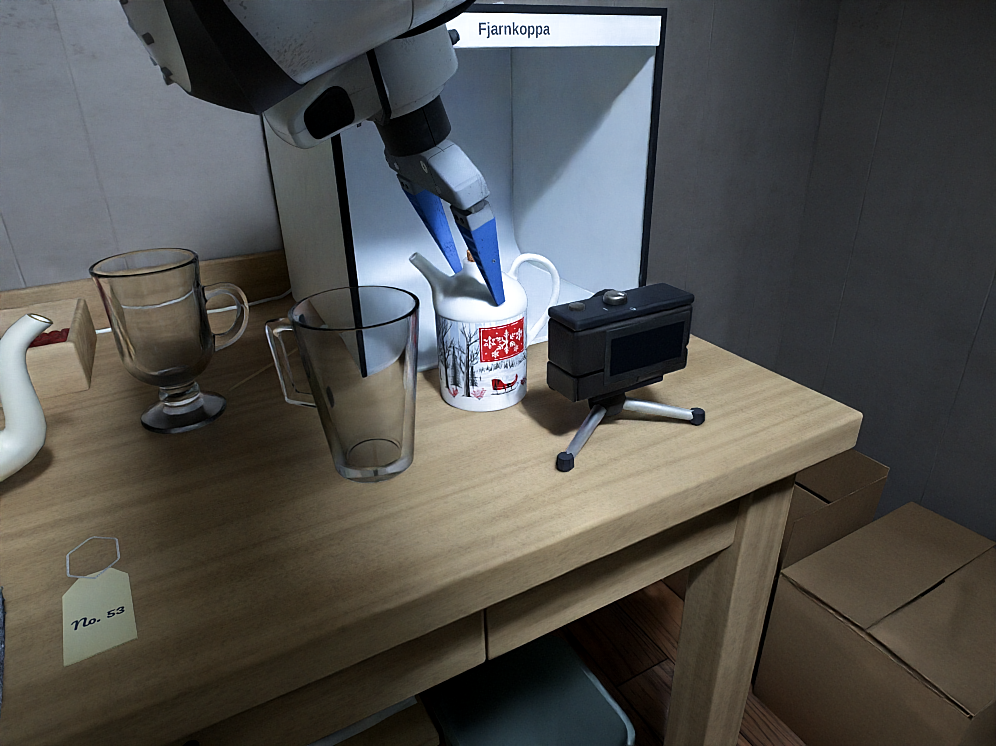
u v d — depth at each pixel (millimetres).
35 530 432
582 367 463
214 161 770
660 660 1231
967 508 1173
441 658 462
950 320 1126
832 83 1213
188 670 329
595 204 786
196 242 794
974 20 989
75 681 324
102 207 732
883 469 1185
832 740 1018
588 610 531
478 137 891
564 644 927
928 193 1109
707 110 1106
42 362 593
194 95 296
